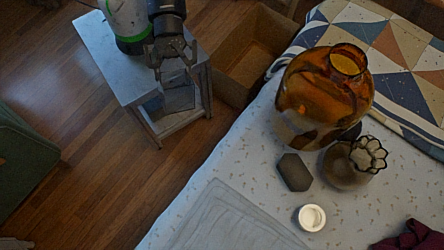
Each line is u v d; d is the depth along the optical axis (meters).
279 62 0.960
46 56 1.650
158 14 0.697
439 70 0.903
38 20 1.745
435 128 0.833
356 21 0.968
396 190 0.788
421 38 0.929
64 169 1.416
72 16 1.752
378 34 0.951
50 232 1.312
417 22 1.739
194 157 1.438
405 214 0.766
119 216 1.339
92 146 1.458
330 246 0.739
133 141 1.467
